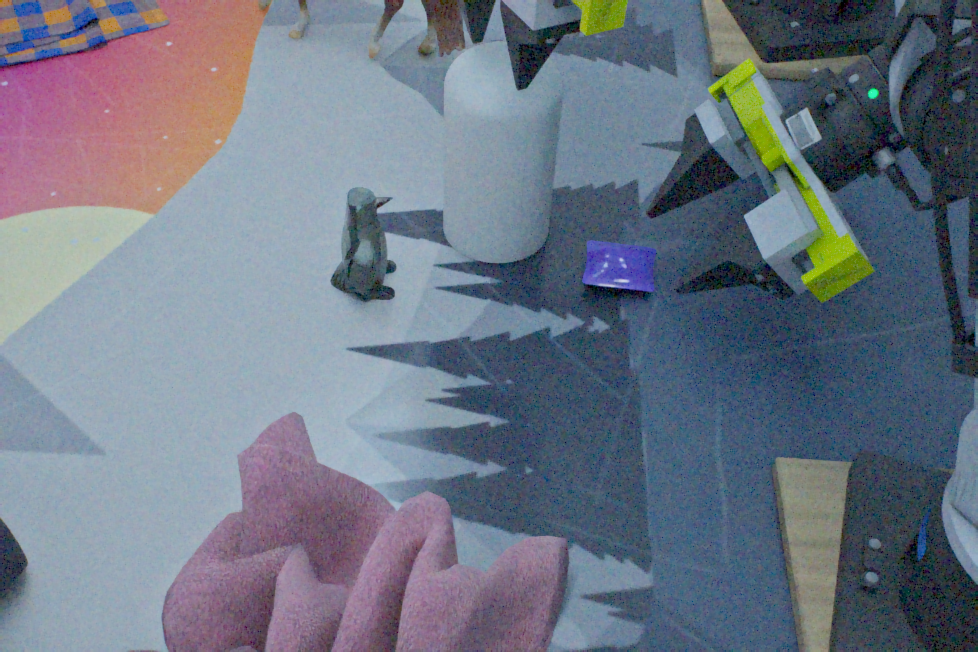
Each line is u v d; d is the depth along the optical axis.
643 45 0.846
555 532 0.535
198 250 0.668
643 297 0.651
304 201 0.703
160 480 0.549
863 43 0.814
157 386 0.592
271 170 0.725
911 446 0.579
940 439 0.583
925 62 0.521
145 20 0.846
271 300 0.640
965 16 0.493
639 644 0.495
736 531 0.539
